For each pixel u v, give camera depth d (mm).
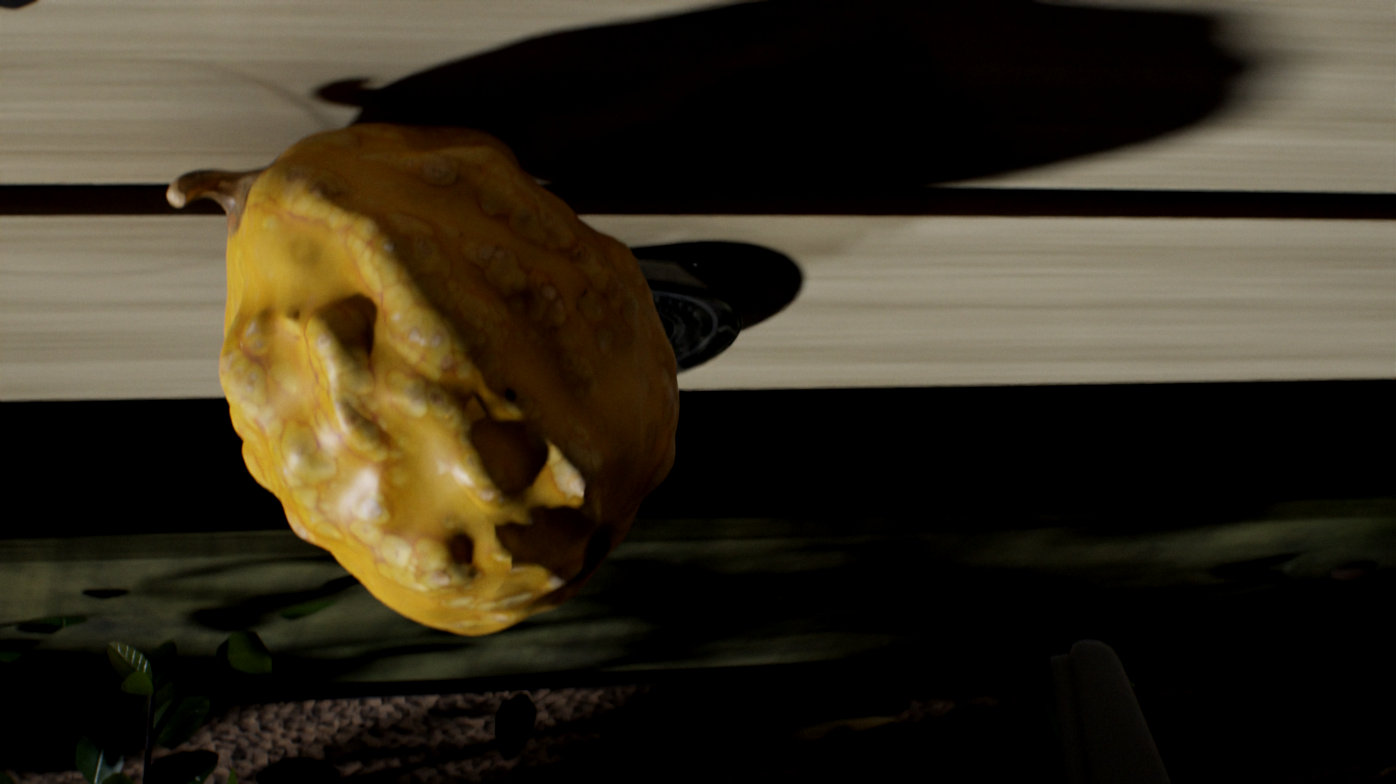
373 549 404
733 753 1193
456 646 976
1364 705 1264
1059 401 959
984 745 1246
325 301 397
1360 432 988
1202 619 1070
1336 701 1246
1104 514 947
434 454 396
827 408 934
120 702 996
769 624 1002
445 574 402
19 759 1074
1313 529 984
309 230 401
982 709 1195
